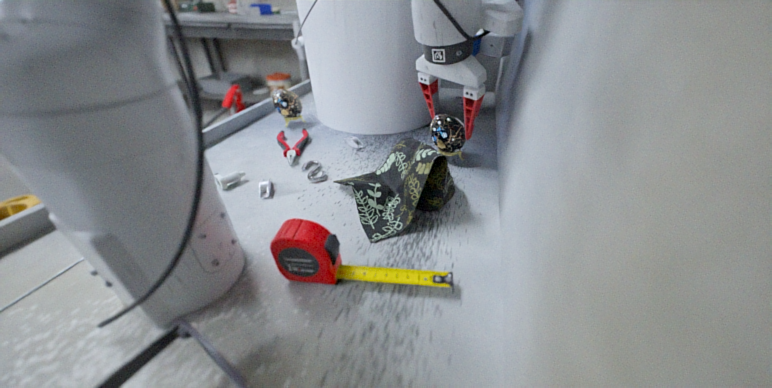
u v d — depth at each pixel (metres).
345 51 0.465
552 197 0.159
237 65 3.179
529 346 0.157
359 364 0.206
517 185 0.263
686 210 0.066
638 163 0.086
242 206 0.361
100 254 0.180
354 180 0.378
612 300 0.088
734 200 0.056
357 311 0.241
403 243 0.307
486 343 0.218
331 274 0.250
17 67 0.132
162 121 0.179
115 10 0.164
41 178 0.159
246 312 0.240
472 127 0.410
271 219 0.340
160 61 0.177
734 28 0.063
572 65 0.162
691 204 0.065
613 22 0.120
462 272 0.274
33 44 0.135
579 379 0.100
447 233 0.319
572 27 0.174
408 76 0.494
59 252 0.298
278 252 0.243
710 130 0.064
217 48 3.063
